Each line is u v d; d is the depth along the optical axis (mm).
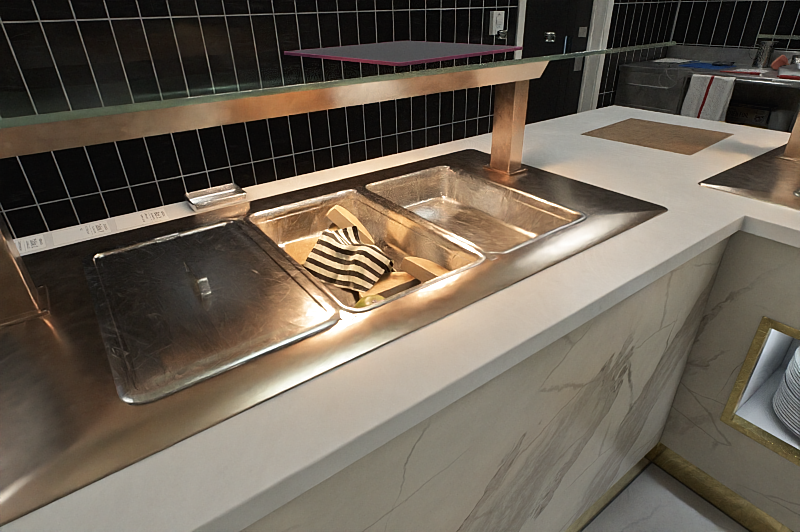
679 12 3778
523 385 800
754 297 1151
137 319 757
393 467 660
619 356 1016
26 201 1739
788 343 1400
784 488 1232
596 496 1314
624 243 978
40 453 537
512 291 825
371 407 594
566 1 3158
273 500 509
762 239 1099
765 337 1155
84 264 922
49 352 694
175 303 796
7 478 509
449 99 2743
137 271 895
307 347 694
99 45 1695
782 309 1110
